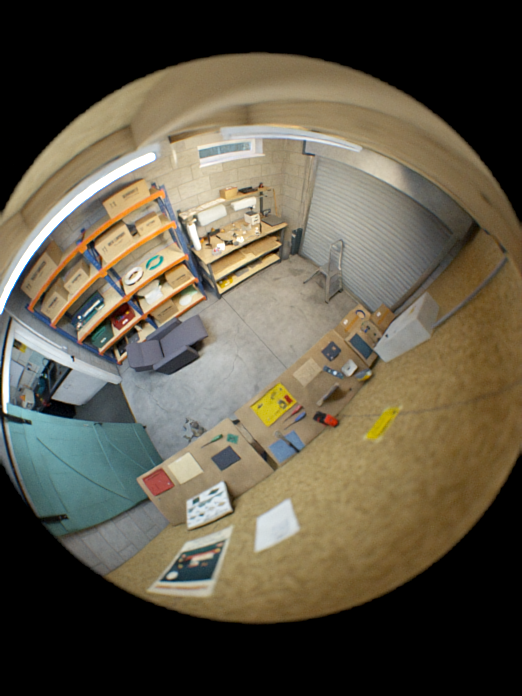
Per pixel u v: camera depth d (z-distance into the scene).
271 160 1.768
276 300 2.833
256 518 0.588
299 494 0.617
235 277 2.878
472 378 0.263
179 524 0.851
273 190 2.309
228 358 2.440
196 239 1.952
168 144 0.884
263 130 0.474
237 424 1.817
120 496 0.756
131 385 2.255
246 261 2.588
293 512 0.494
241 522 0.604
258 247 2.681
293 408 1.323
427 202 0.762
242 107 0.306
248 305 2.799
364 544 0.150
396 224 1.390
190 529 0.662
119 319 2.038
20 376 0.823
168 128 0.134
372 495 0.315
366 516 0.248
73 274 1.027
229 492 1.032
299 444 1.197
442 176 0.126
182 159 1.158
